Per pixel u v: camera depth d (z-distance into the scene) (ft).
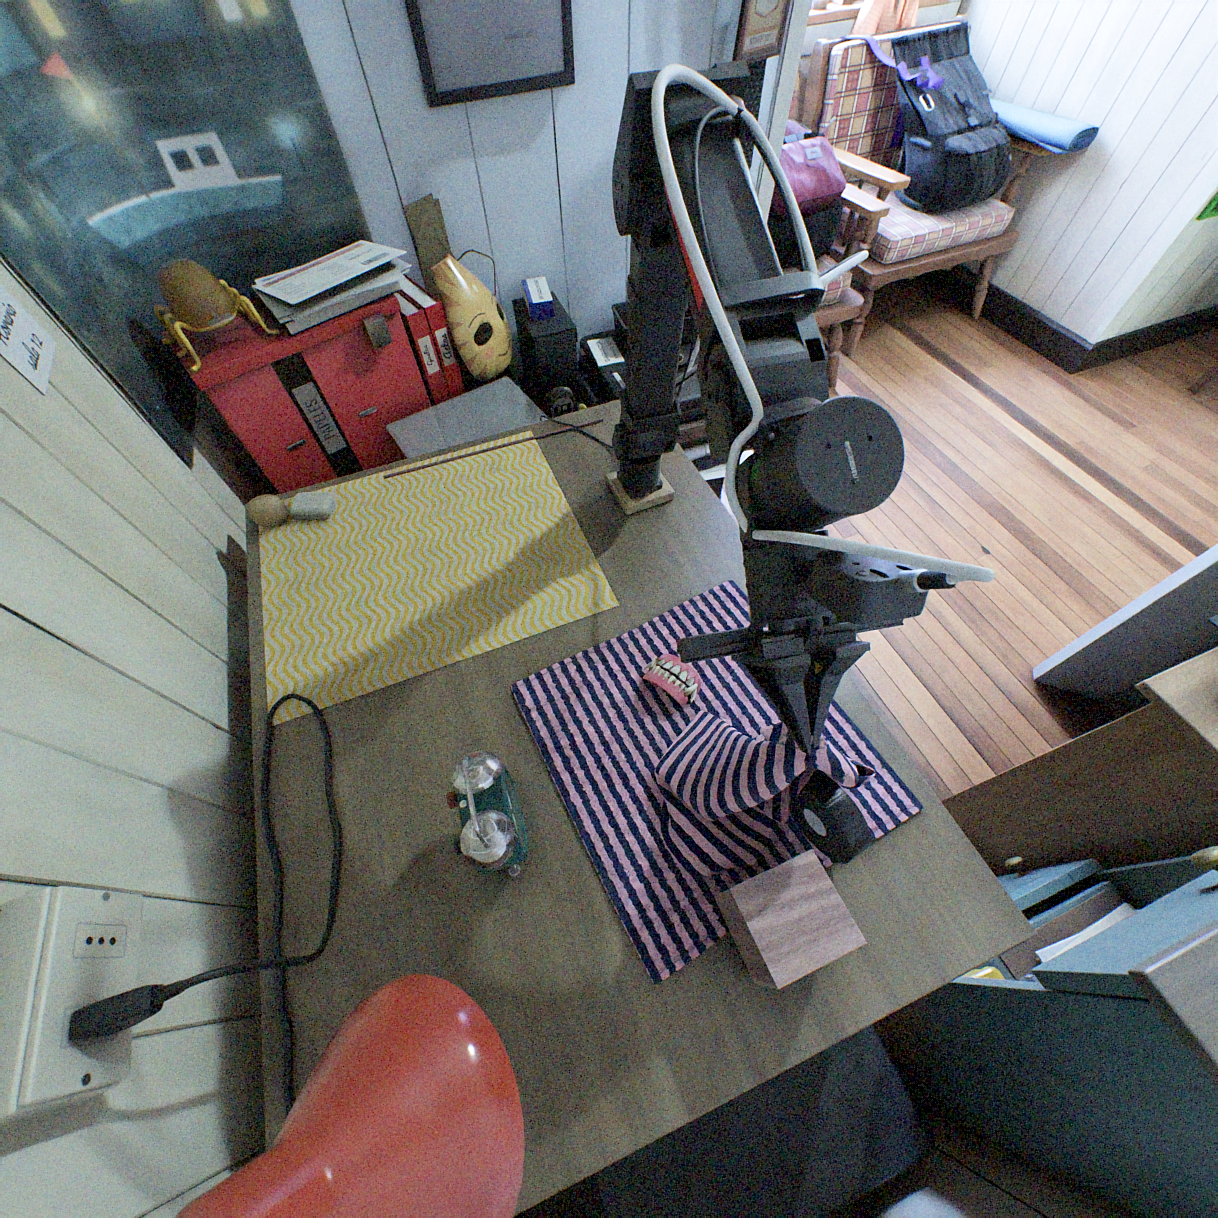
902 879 1.657
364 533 2.535
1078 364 6.764
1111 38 5.578
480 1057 0.715
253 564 2.463
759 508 1.067
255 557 2.486
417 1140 0.634
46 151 2.197
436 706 2.038
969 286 7.710
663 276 1.619
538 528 2.509
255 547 2.521
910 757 4.290
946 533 5.536
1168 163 5.490
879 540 5.520
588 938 1.604
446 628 2.224
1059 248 6.599
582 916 1.636
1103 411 6.475
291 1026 1.516
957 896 1.626
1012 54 6.404
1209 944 1.373
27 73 2.109
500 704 2.032
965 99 6.059
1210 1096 1.302
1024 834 3.373
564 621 2.220
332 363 2.840
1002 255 7.224
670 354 1.860
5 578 1.401
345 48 2.478
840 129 6.595
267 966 1.257
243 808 2.078
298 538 2.535
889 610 0.874
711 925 1.598
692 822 1.695
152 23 2.217
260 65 2.412
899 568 0.896
